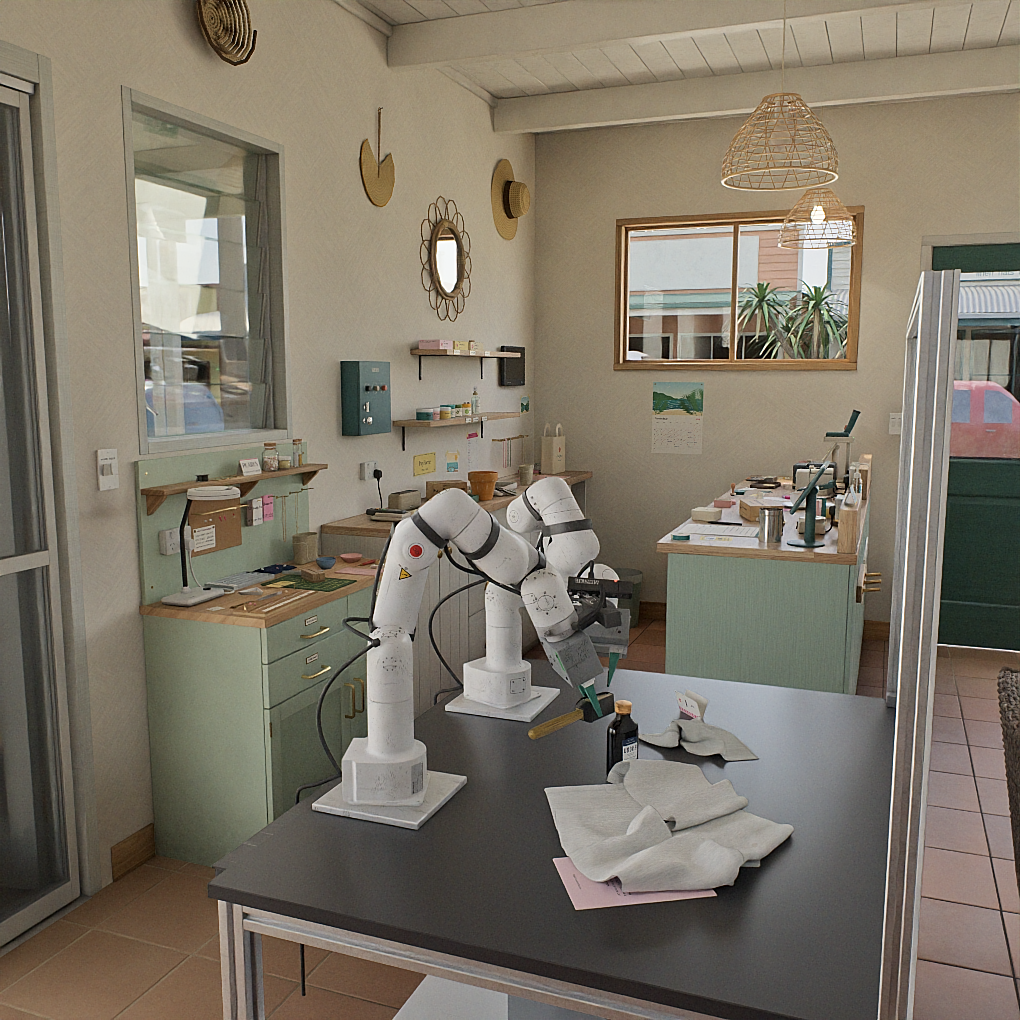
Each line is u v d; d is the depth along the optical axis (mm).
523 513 2078
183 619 2885
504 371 5474
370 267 4111
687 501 5811
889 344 5298
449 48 4043
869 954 1265
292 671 2917
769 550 3207
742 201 5477
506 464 5521
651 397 5807
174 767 2972
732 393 5634
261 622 2769
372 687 1678
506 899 1398
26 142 2487
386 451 4326
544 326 5989
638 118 4981
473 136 5021
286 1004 2325
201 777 2938
